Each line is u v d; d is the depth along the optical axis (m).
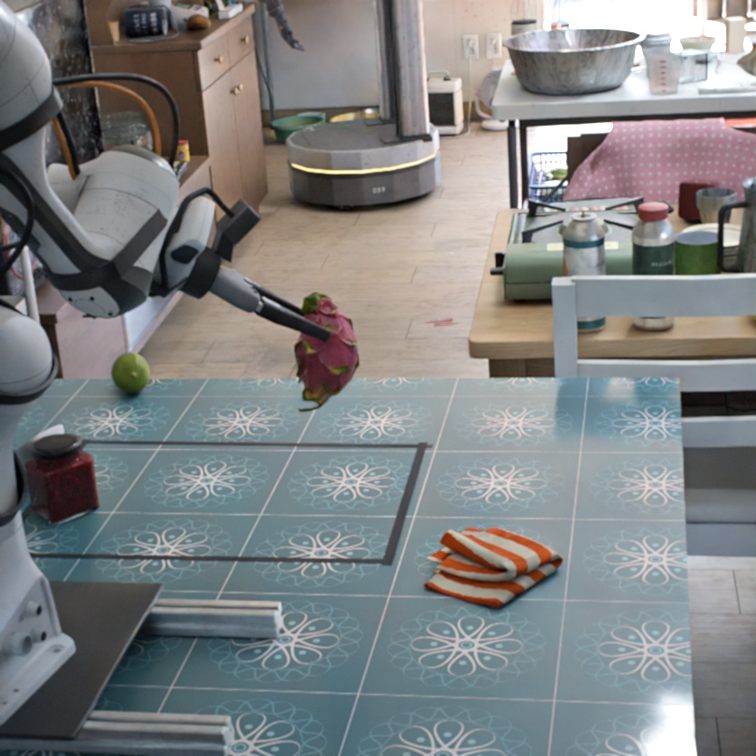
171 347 4.726
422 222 5.847
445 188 6.300
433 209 6.010
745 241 2.542
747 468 2.578
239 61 5.658
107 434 2.220
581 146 3.229
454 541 1.778
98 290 1.537
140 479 2.067
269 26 7.488
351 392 2.308
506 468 2.020
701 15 9.091
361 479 2.019
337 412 2.238
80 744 1.479
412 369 4.411
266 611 1.653
